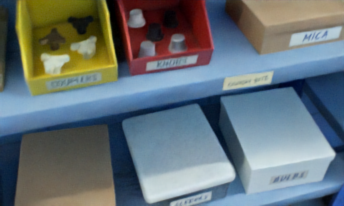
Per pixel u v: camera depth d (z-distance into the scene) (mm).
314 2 542
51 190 683
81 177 704
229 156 849
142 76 500
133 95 480
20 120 457
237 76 506
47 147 755
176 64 500
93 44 516
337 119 862
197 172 713
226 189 787
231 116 819
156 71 505
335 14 520
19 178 701
